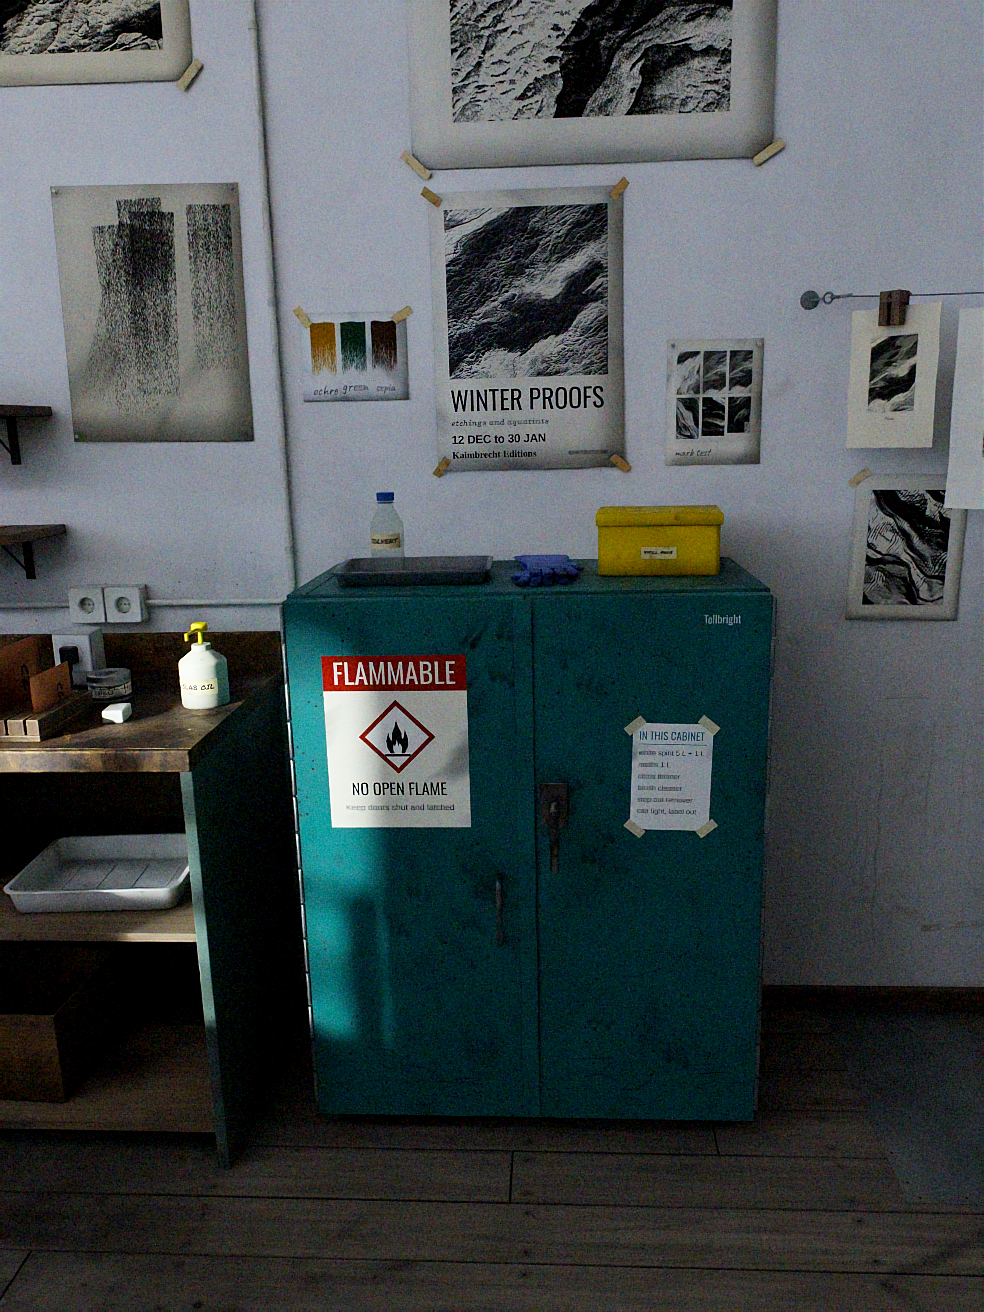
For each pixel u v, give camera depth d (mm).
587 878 1936
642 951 1963
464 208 2164
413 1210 1907
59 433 2325
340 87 2126
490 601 1826
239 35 2115
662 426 2243
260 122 2134
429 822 1928
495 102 2112
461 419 2260
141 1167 2035
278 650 2371
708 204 2135
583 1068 2028
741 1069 2008
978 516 2246
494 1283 1739
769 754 1856
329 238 2195
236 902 2076
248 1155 2062
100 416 2307
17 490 2361
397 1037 2037
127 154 2181
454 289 2202
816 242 2140
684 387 2219
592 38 2074
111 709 1968
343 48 2109
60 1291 1745
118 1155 2071
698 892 1929
